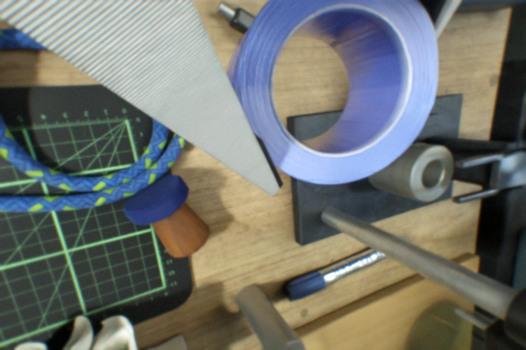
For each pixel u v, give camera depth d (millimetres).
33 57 163
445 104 297
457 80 314
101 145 183
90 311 203
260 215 247
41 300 189
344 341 310
